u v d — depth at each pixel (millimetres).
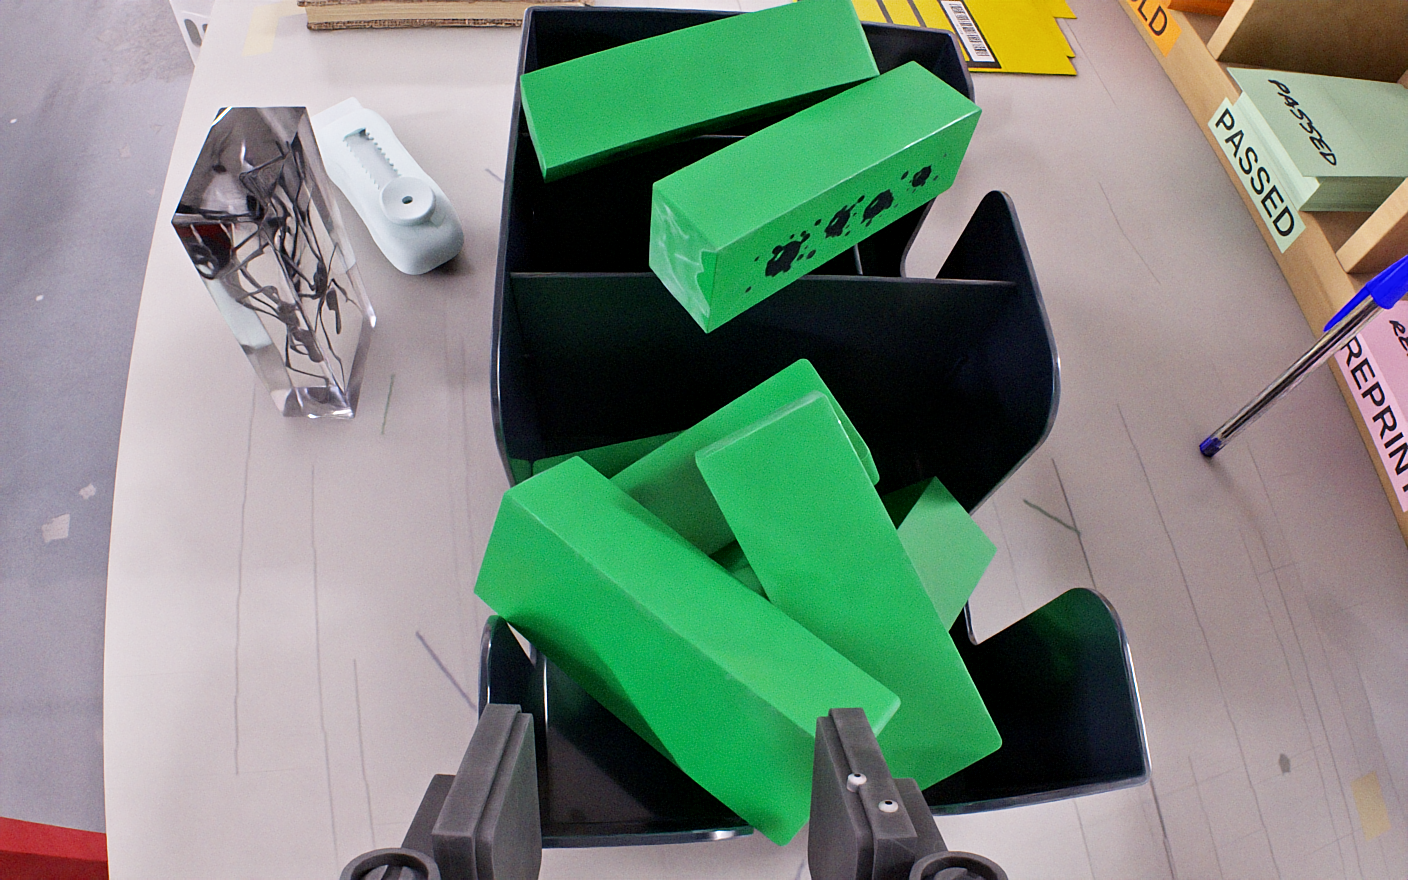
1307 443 366
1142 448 351
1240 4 403
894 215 252
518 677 217
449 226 332
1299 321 400
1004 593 314
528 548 194
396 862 99
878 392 303
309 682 266
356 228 347
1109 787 182
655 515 228
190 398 303
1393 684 316
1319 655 318
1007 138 423
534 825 136
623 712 192
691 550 202
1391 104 404
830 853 124
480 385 323
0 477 1111
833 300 252
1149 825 280
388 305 333
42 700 985
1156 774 289
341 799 251
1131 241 404
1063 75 456
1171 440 355
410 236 326
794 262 232
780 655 184
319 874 239
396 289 337
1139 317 383
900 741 199
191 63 1536
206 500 287
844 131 225
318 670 268
